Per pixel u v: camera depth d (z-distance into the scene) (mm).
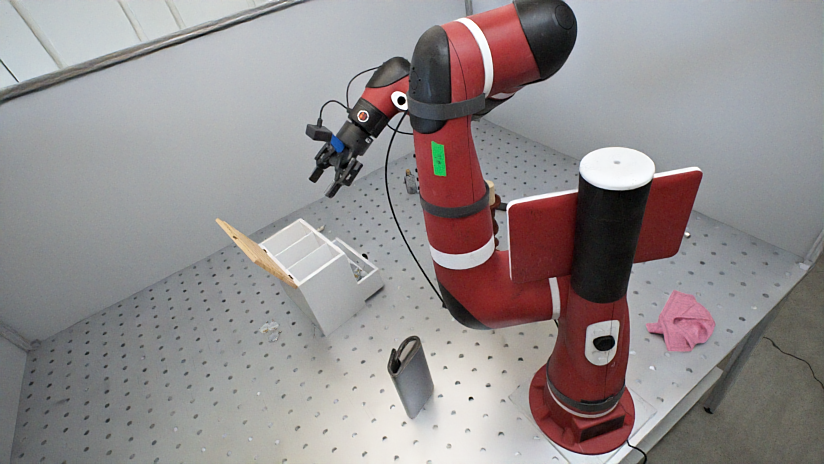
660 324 981
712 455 1464
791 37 872
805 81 888
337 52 1437
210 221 1470
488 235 637
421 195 618
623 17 1148
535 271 629
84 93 1113
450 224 602
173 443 997
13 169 1106
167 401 1089
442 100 500
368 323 1161
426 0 1529
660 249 616
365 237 1443
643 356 947
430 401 959
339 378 1047
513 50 504
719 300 1018
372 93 890
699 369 903
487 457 848
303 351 1129
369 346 1103
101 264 1338
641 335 986
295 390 1044
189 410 1057
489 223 633
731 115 1041
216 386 1096
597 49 1263
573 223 570
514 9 515
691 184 542
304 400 1019
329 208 1615
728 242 1144
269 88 1369
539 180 1506
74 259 1288
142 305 1389
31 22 1176
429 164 560
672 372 909
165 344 1240
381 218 1507
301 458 915
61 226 1228
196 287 1408
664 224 583
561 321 727
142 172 1279
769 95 954
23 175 1123
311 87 1445
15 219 1159
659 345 960
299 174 1575
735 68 984
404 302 1194
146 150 1257
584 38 1282
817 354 1654
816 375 1597
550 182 1486
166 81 1203
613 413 788
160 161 1292
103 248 1319
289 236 1217
